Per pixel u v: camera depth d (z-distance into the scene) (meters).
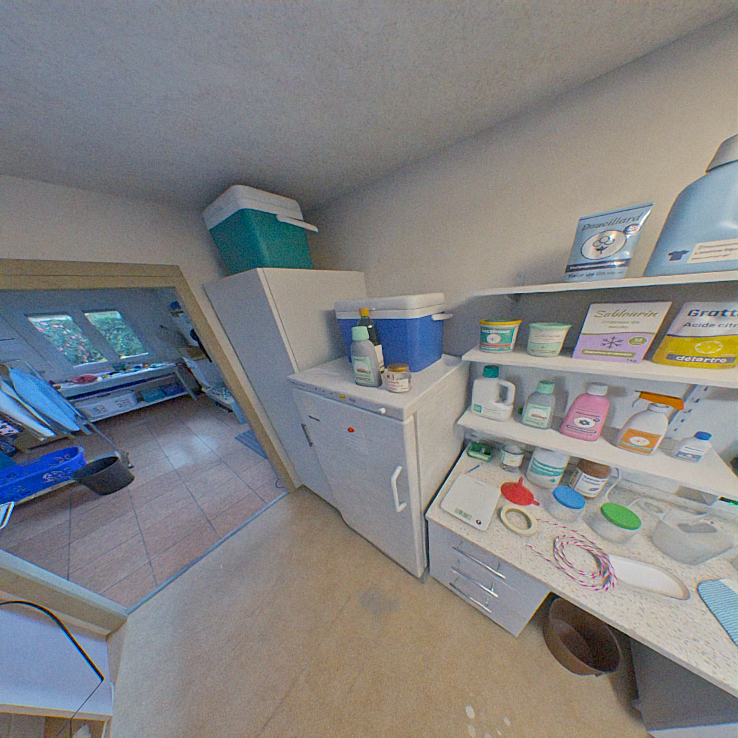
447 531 0.844
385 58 0.428
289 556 1.377
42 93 0.441
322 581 1.242
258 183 0.833
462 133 0.653
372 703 0.858
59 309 2.948
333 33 0.381
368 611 1.109
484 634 1.006
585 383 0.802
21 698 0.694
